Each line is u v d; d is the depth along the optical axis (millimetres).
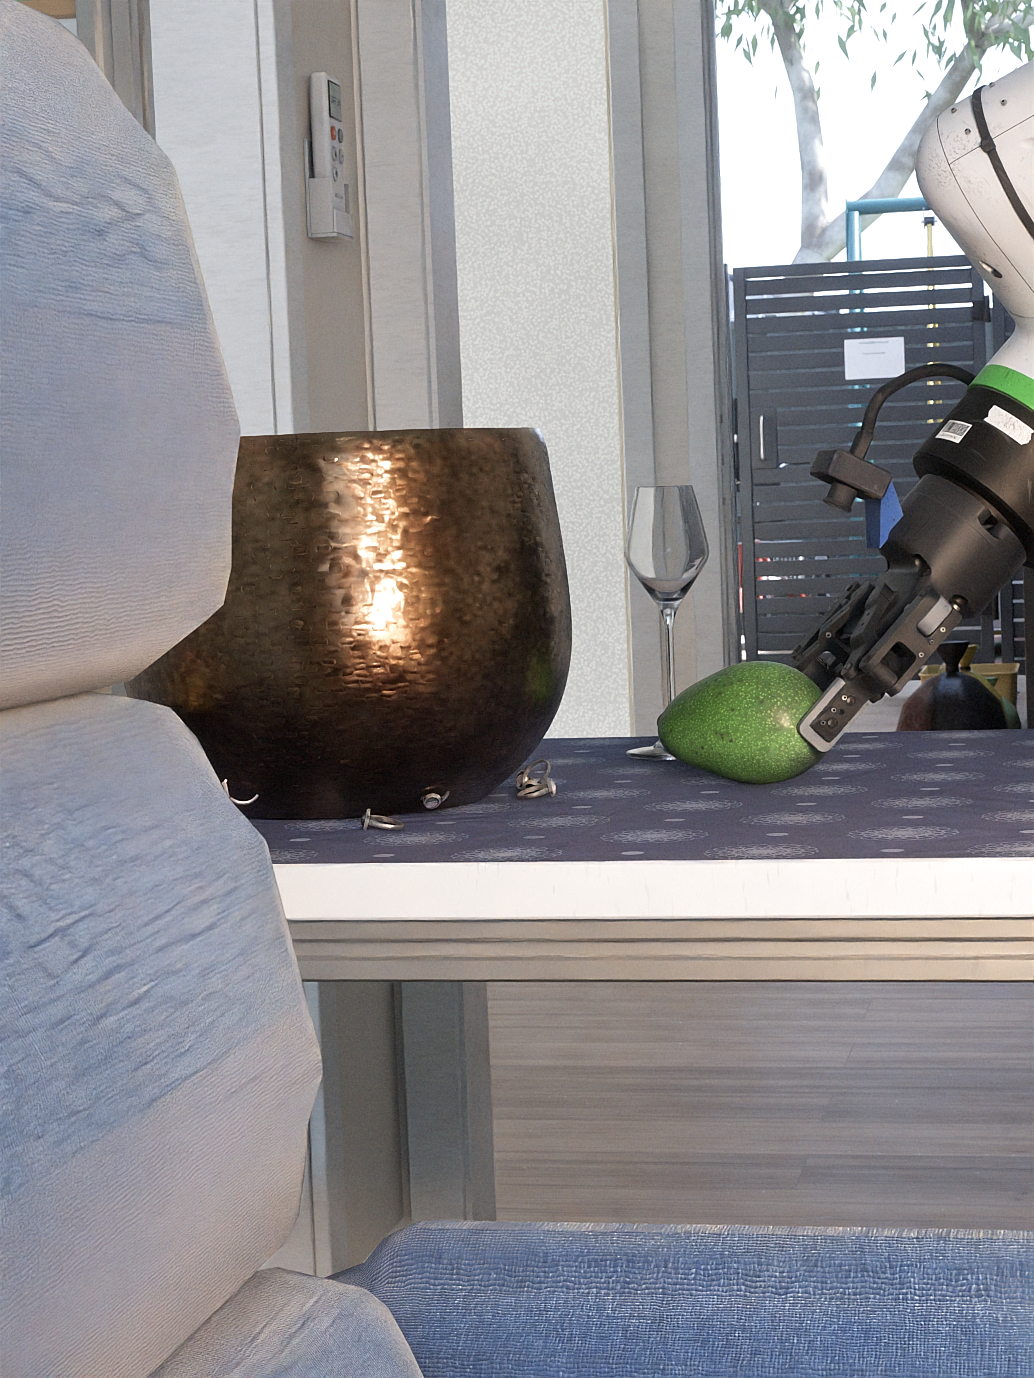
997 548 1500
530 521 1427
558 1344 903
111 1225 640
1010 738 1720
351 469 1370
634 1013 4638
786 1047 4310
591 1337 904
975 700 8113
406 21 2927
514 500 1417
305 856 1290
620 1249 933
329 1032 2714
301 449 1371
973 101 1449
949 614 1462
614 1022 4567
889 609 1497
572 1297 923
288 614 1368
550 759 1705
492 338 6103
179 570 780
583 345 6062
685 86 5794
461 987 3019
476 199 6086
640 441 5875
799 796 1453
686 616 5902
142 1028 672
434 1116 3018
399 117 2937
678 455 5878
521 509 1421
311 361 2774
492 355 6106
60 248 673
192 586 795
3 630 658
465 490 1392
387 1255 950
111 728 780
